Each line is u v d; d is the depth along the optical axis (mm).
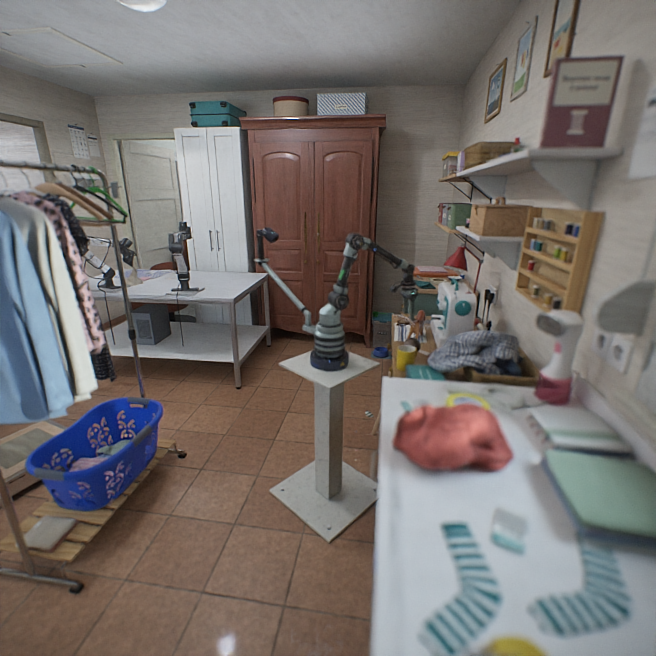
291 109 3347
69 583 1463
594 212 1113
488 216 1680
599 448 878
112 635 1329
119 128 4062
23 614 1393
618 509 694
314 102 3696
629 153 1011
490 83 2500
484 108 2667
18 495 1942
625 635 537
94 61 2921
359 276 3597
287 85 3554
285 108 3346
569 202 1332
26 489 1982
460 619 552
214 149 3409
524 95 1857
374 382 3141
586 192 1184
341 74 3222
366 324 3769
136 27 2339
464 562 638
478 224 1779
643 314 910
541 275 1498
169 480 2051
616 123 1078
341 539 1705
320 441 1835
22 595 1459
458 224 2375
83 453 1887
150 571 1555
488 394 1146
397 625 548
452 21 2233
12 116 3146
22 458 2005
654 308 886
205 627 1355
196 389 3011
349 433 2465
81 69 3133
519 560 647
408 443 854
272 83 3494
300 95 3694
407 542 680
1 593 1466
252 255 3836
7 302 1189
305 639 1320
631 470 797
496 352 1429
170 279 3351
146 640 1314
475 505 762
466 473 850
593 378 1121
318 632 1341
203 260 3784
